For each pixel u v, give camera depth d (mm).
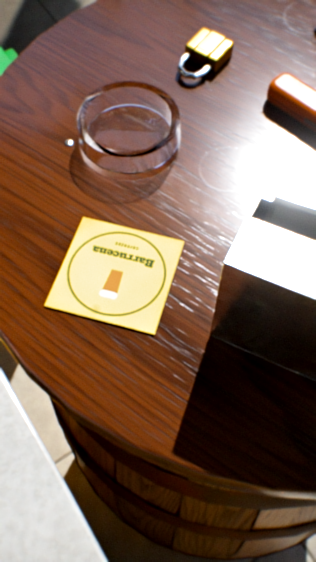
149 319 470
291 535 730
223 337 457
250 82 610
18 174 547
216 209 529
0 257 501
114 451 636
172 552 1243
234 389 443
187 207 530
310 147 566
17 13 2112
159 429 427
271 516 661
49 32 645
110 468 706
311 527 721
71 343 461
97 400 438
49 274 493
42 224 519
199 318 473
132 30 649
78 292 482
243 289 386
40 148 564
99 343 461
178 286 488
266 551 864
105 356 456
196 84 609
